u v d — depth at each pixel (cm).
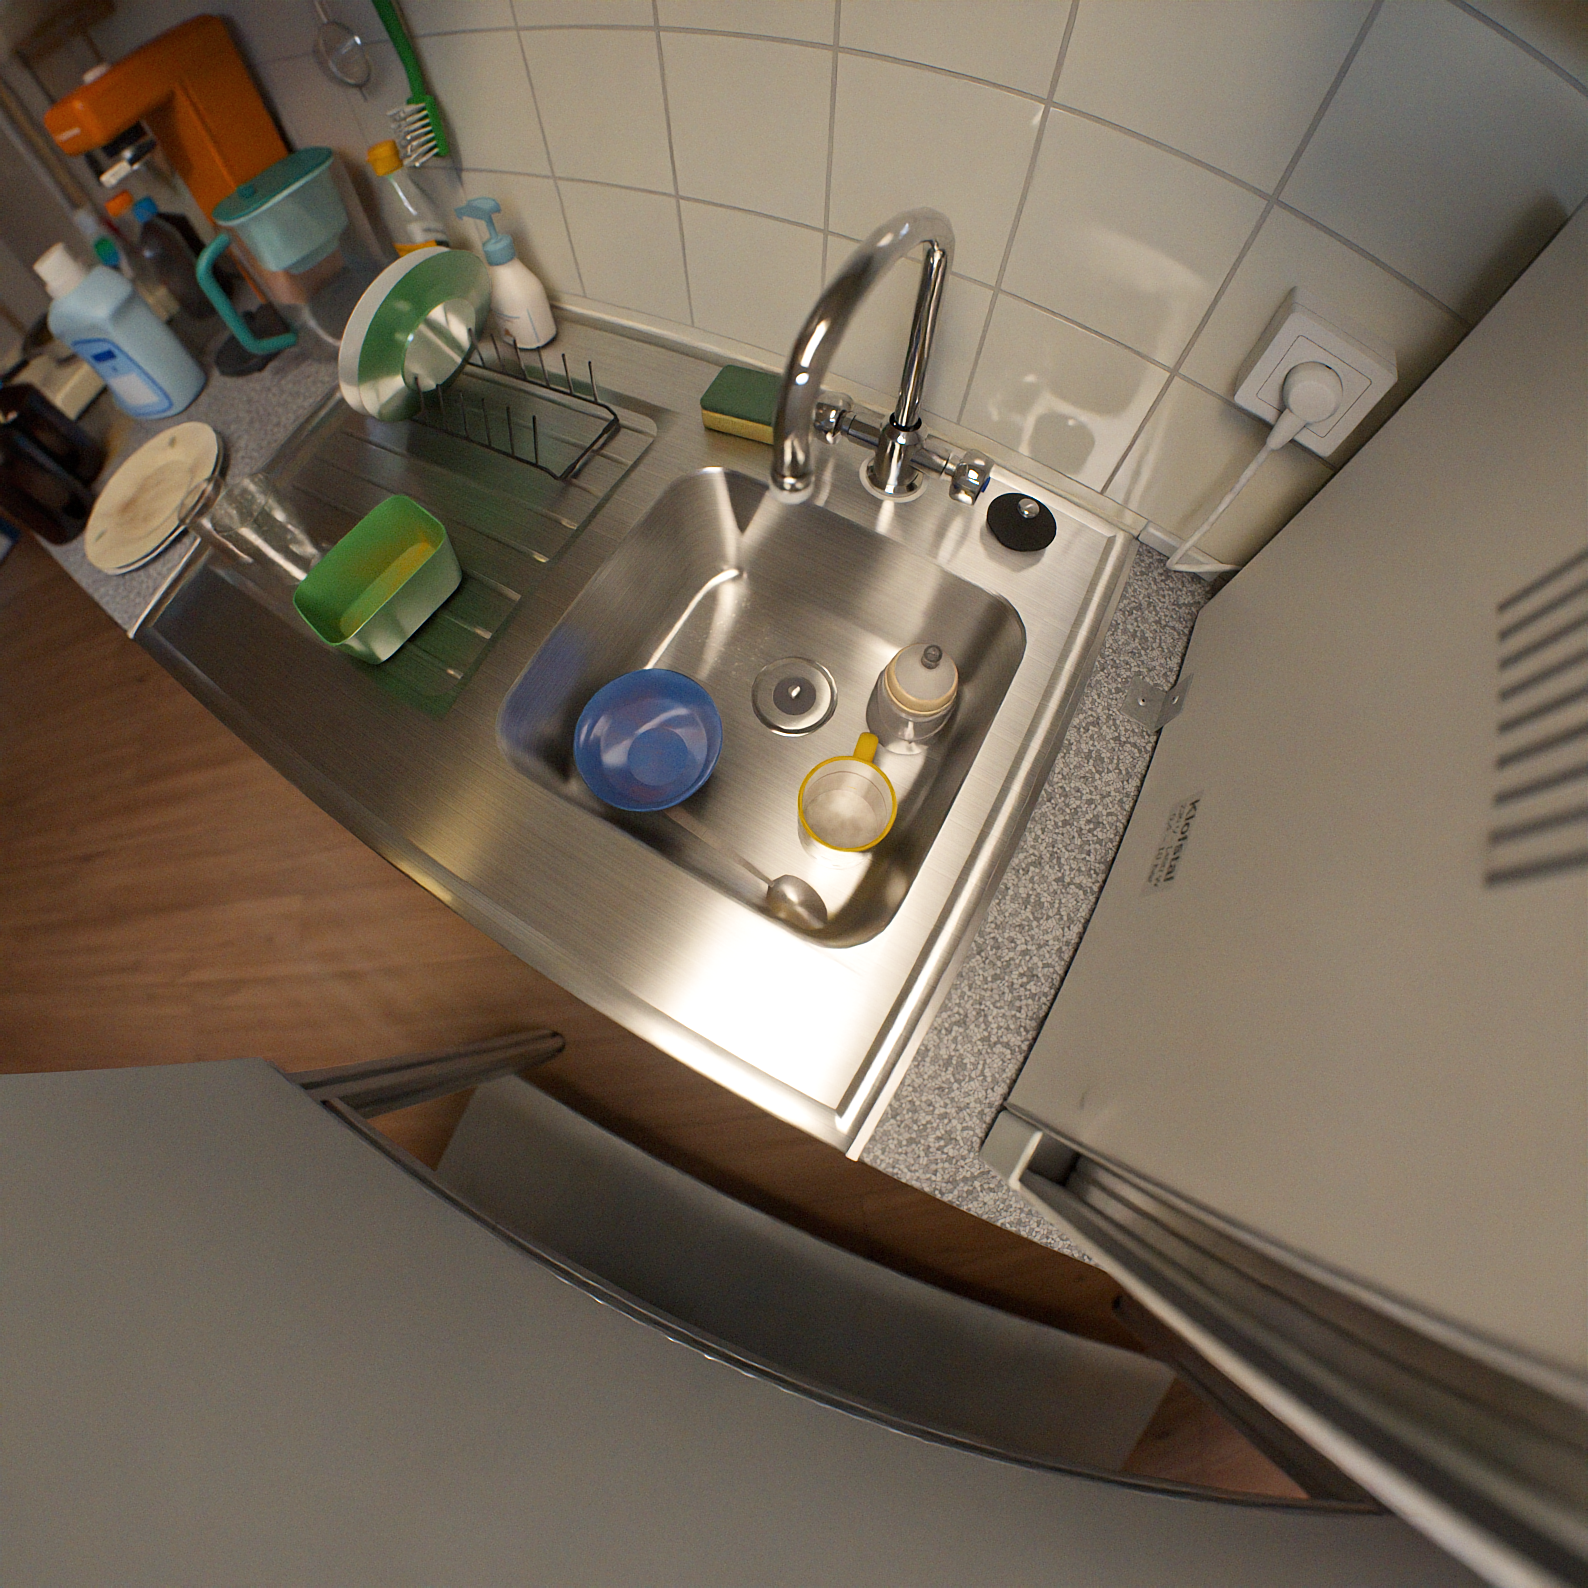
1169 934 32.5
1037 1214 40.3
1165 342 38.3
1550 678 13.4
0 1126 19.7
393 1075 64.8
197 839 133.1
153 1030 119.2
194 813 134.9
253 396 61.5
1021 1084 40.5
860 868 62.0
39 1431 9.6
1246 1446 97.3
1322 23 15.6
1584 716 11.8
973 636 60.5
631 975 44.9
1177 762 42.8
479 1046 91.2
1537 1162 8.6
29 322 126.3
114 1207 22.1
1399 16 13.1
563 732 61.0
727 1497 27.4
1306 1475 49.3
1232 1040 22.7
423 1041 123.1
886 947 45.9
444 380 56.5
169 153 39.6
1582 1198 7.1
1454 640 18.7
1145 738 50.3
